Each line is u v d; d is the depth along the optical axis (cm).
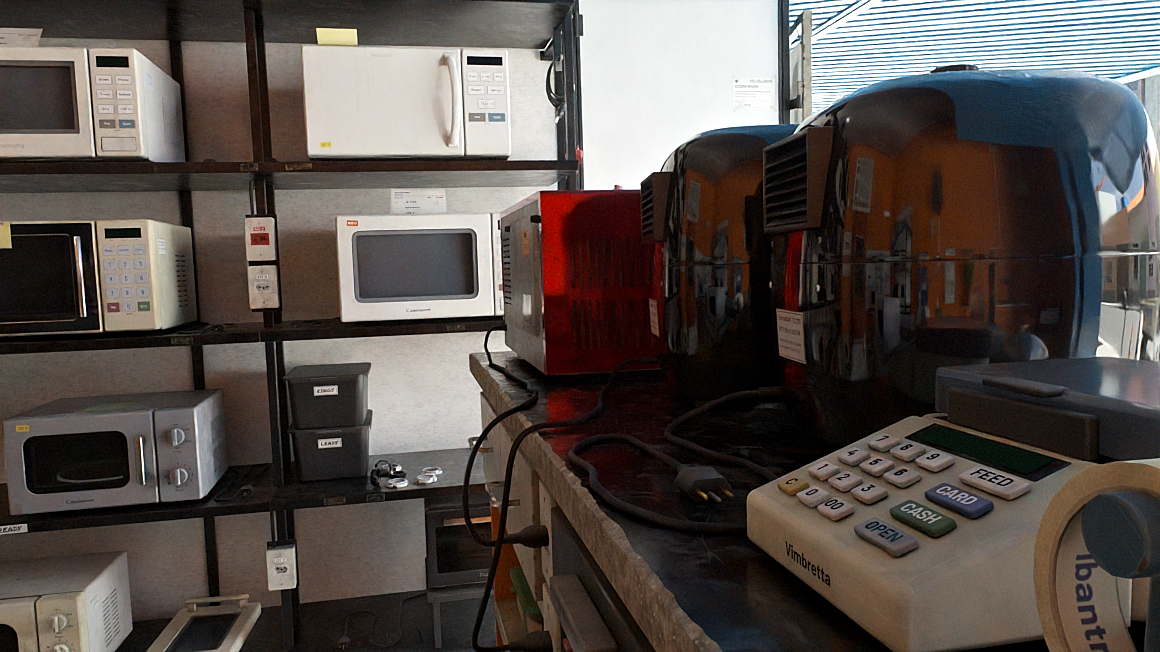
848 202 63.4
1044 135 59.7
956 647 33.8
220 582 257.7
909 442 45.0
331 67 206.6
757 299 88.5
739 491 60.4
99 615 217.9
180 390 250.8
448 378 267.6
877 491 40.9
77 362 244.2
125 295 201.9
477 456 254.3
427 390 266.4
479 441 93.4
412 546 269.4
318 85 206.2
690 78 272.7
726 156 89.4
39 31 200.9
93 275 200.1
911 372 61.1
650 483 63.4
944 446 43.8
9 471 199.5
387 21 227.8
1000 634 34.1
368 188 253.6
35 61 194.5
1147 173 61.1
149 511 206.0
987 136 59.5
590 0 263.7
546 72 266.4
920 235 60.0
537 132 267.3
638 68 268.7
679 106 272.6
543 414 94.0
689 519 54.3
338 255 210.0
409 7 216.2
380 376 263.0
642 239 107.0
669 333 95.2
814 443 75.1
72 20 218.1
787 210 71.9
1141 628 36.8
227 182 224.7
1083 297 59.8
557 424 85.1
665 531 52.0
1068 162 59.6
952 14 311.5
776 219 76.7
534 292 121.1
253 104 216.6
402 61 210.1
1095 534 23.2
